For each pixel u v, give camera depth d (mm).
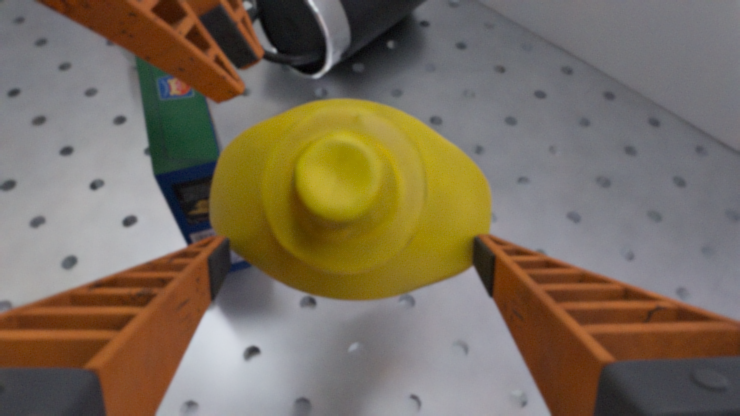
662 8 456
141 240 398
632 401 67
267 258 142
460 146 469
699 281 404
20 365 84
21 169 429
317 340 361
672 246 421
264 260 143
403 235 120
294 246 120
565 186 450
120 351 80
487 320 376
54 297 100
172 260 125
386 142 122
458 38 555
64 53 511
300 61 450
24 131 453
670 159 474
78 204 413
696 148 489
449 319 375
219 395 337
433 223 139
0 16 539
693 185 458
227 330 362
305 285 140
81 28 534
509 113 496
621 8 483
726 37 433
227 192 150
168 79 315
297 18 452
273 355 354
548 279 116
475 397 345
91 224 403
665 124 500
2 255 384
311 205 101
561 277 116
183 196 297
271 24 485
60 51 513
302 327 366
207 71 144
